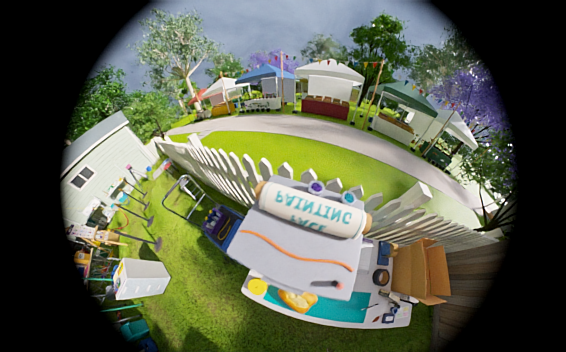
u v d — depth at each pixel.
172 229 1.088
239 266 0.933
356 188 0.386
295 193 0.238
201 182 1.722
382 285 0.287
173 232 1.046
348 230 0.196
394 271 0.331
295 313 0.287
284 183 0.334
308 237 0.230
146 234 0.855
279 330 0.453
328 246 0.212
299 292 0.160
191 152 0.814
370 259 0.437
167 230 1.046
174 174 2.024
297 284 0.159
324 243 0.218
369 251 0.472
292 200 0.228
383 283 0.294
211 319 0.417
